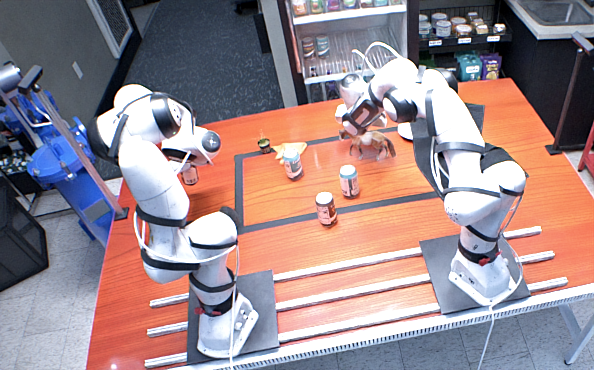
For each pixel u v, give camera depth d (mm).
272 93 3477
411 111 1148
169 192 962
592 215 1639
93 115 3195
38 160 1690
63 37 2830
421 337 2242
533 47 2275
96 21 3322
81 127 1920
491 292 1382
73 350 2219
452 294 1424
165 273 1058
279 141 1908
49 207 2848
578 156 2982
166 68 3833
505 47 2633
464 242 1331
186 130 1296
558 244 1562
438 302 1409
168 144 1275
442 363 2163
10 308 2378
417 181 1743
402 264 1524
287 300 1454
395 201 1685
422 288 1470
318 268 1497
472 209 1130
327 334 1384
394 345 2221
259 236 1607
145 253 1041
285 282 1493
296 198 1707
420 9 2522
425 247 1528
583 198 1688
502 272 1375
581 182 1738
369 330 1393
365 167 1794
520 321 2280
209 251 1100
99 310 1445
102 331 1398
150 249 1038
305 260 1541
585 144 3006
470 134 1114
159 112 911
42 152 1720
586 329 1867
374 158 1824
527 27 2285
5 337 2267
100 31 3387
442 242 1539
